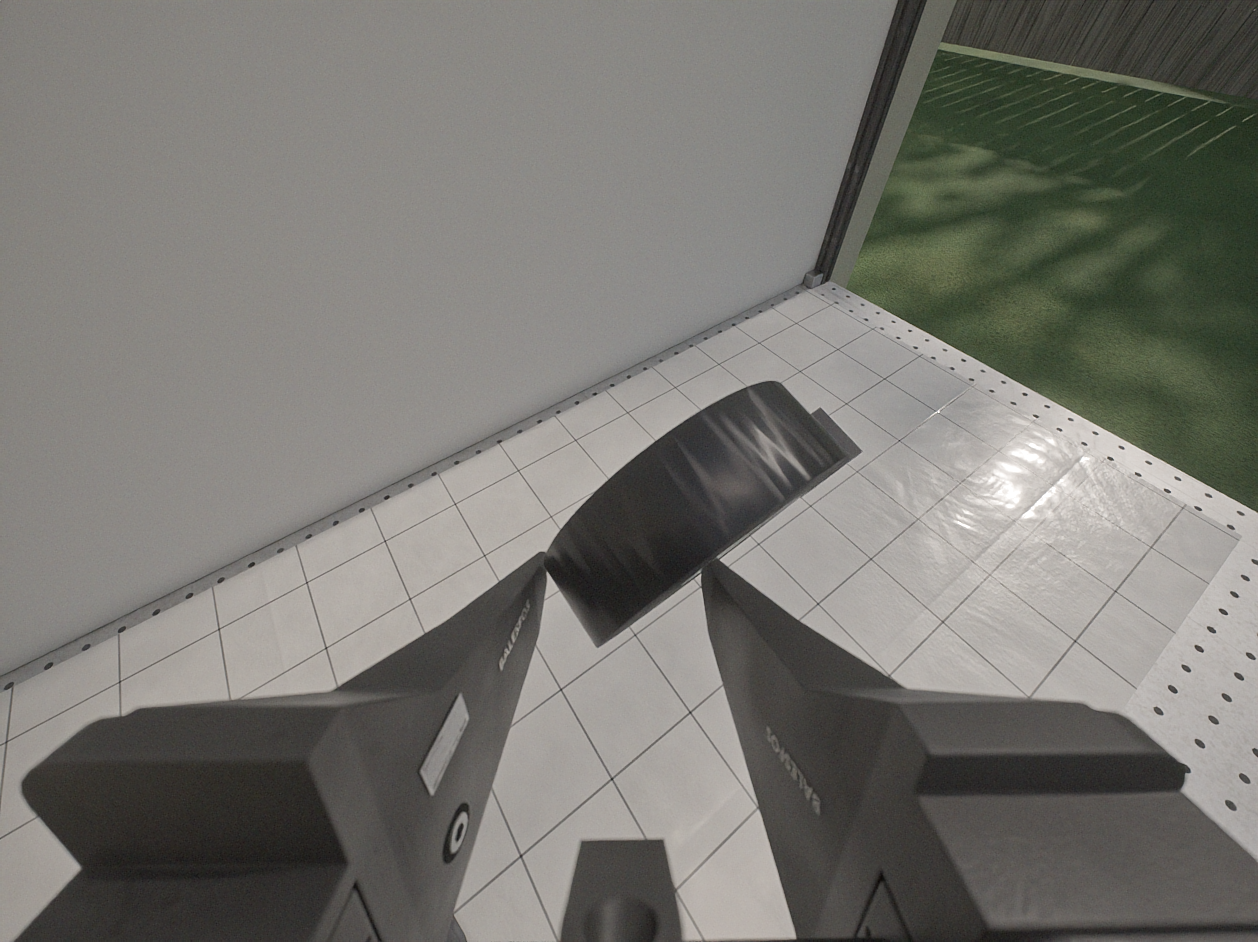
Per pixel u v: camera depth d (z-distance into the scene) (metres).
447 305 0.376
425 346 0.388
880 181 0.773
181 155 0.239
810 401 0.522
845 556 0.406
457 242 0.348
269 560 0.416
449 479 0.467
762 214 0.525
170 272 0.265
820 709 0.065
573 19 0.299
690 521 0.086
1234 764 0.308
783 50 0.404
